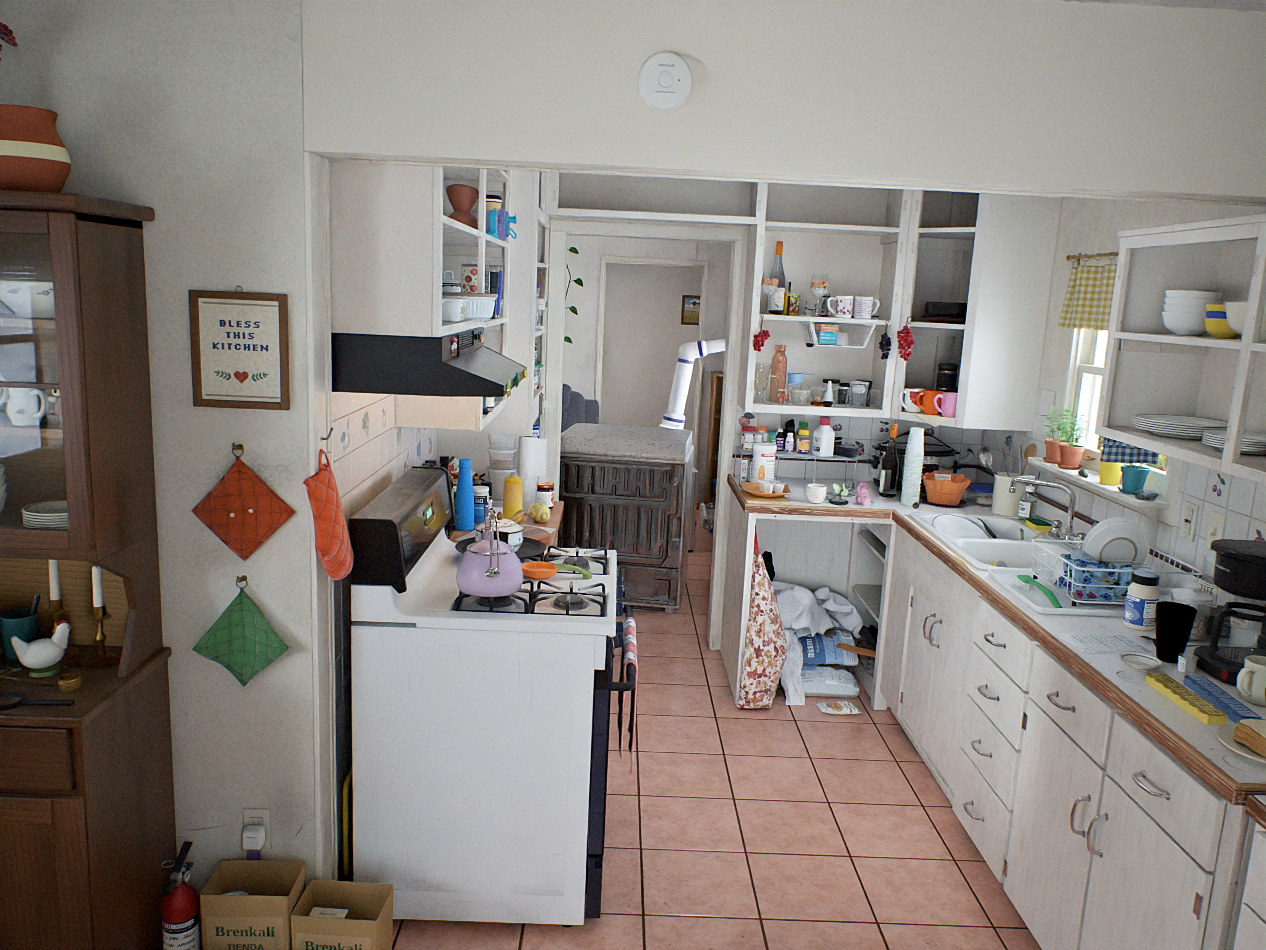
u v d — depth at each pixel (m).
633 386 9.221
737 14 2.185
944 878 3.077
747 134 2.234
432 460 3.747
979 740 3.082
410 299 2.428
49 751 2.040
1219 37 2.204
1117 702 2.256
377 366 2.468
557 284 4.610
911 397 4.375
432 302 2.430
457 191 3.123
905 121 2.232
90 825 2.105
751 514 4.150
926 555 3.743
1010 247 4.066
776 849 3.195
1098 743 2.352
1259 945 1.761
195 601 2.433
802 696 4.351
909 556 3.954
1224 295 2.916
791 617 4.543
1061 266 4.014
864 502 4.180
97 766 2.123
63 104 2.208
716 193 4.550
